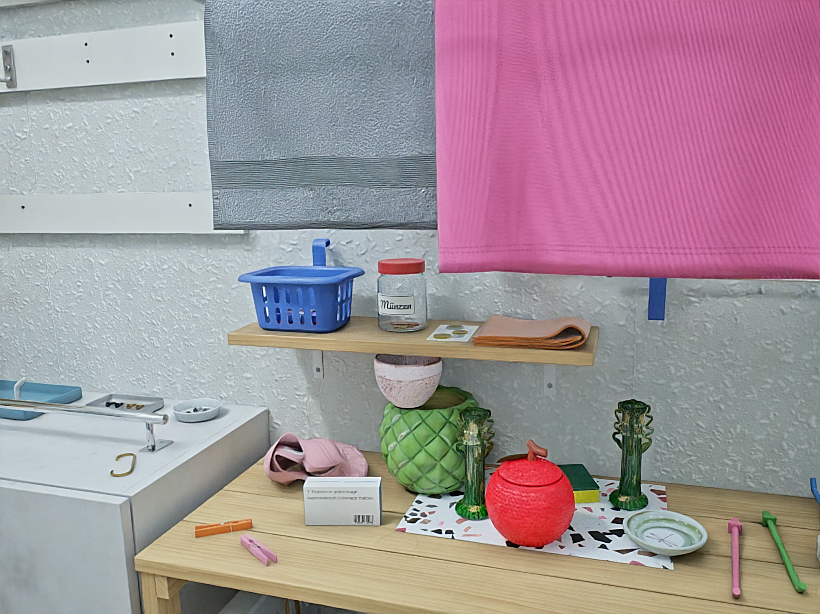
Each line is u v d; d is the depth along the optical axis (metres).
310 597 0.773
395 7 0.731
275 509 0.956
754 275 0.619
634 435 0.911
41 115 1.239
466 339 0.940
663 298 0.950
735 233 0.608
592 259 0.646
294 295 0.989
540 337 0.878
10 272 1.327
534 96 0.643
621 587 0.758
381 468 1.083
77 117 1.216
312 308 0.986
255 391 1.206
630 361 1.000
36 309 1.324
